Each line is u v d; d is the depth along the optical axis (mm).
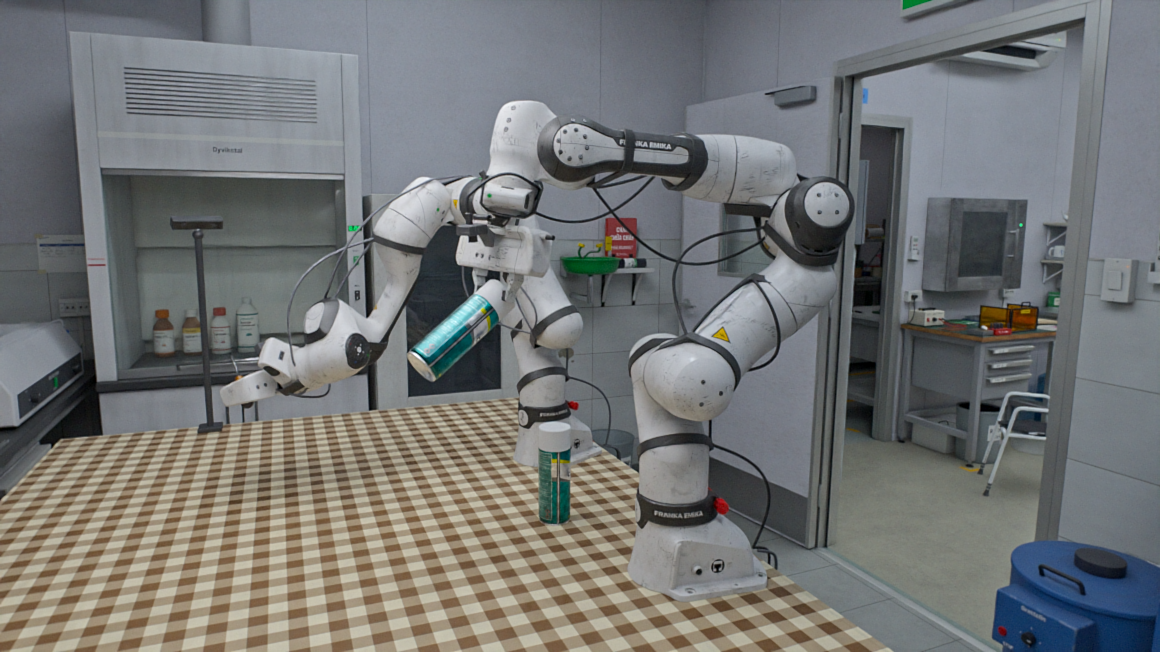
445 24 3241
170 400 2456
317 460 1678
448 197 1483
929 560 3024
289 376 1371
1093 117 1988
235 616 1012
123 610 1022
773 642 958
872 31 2718
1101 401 2005
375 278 2653
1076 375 2068
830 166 2890
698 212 3606
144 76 2302
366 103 3154
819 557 3052
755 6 3365
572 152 1019
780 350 3187
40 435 2029
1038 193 4958
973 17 2320
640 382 1116
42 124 2702
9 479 1737
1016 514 3503
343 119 2558
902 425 4631
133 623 989
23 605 1030
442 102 3282
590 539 1271
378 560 1186
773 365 3230
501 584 1111
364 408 2722
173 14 2823
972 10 2322
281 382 1380
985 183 4736
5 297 2724
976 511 3541
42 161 2717
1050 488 2154
